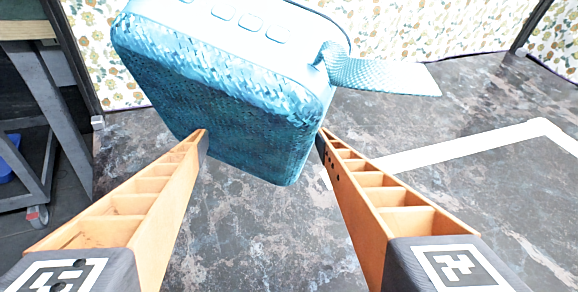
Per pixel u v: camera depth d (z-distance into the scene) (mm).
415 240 79
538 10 870
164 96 170
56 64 688
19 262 72
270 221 509
